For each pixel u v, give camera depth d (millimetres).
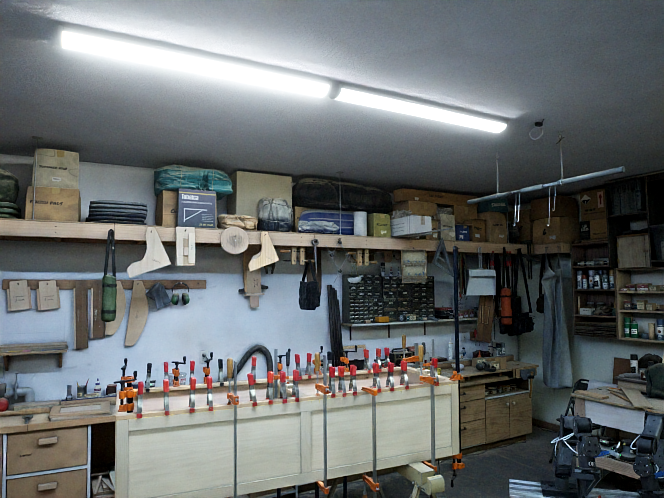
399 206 5012
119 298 3912
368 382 3405
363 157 3848
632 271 4841
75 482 3115
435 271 5558
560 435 2134
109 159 3841
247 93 2537
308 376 3189
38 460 3025
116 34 1910
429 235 4784
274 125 3057
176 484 2289
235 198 4177
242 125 3051
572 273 5195
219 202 4415
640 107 2727
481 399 4907
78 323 3753
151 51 1973
